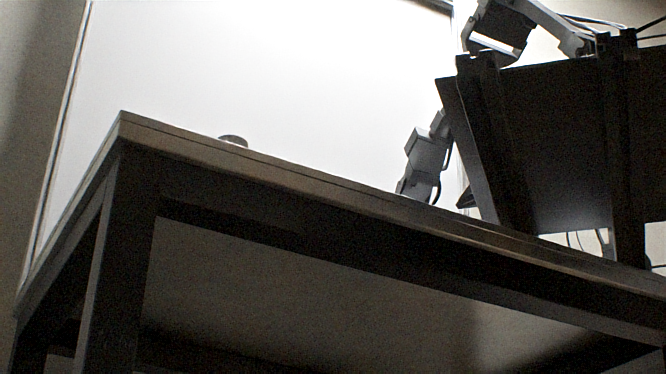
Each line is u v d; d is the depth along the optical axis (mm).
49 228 1493
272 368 1511
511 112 1006
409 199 1093
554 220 1216
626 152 1007
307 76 1925
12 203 1541
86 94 1644
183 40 1808
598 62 867
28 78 1663
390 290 1248
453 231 1105
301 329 1385
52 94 1677
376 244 1052
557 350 1429
